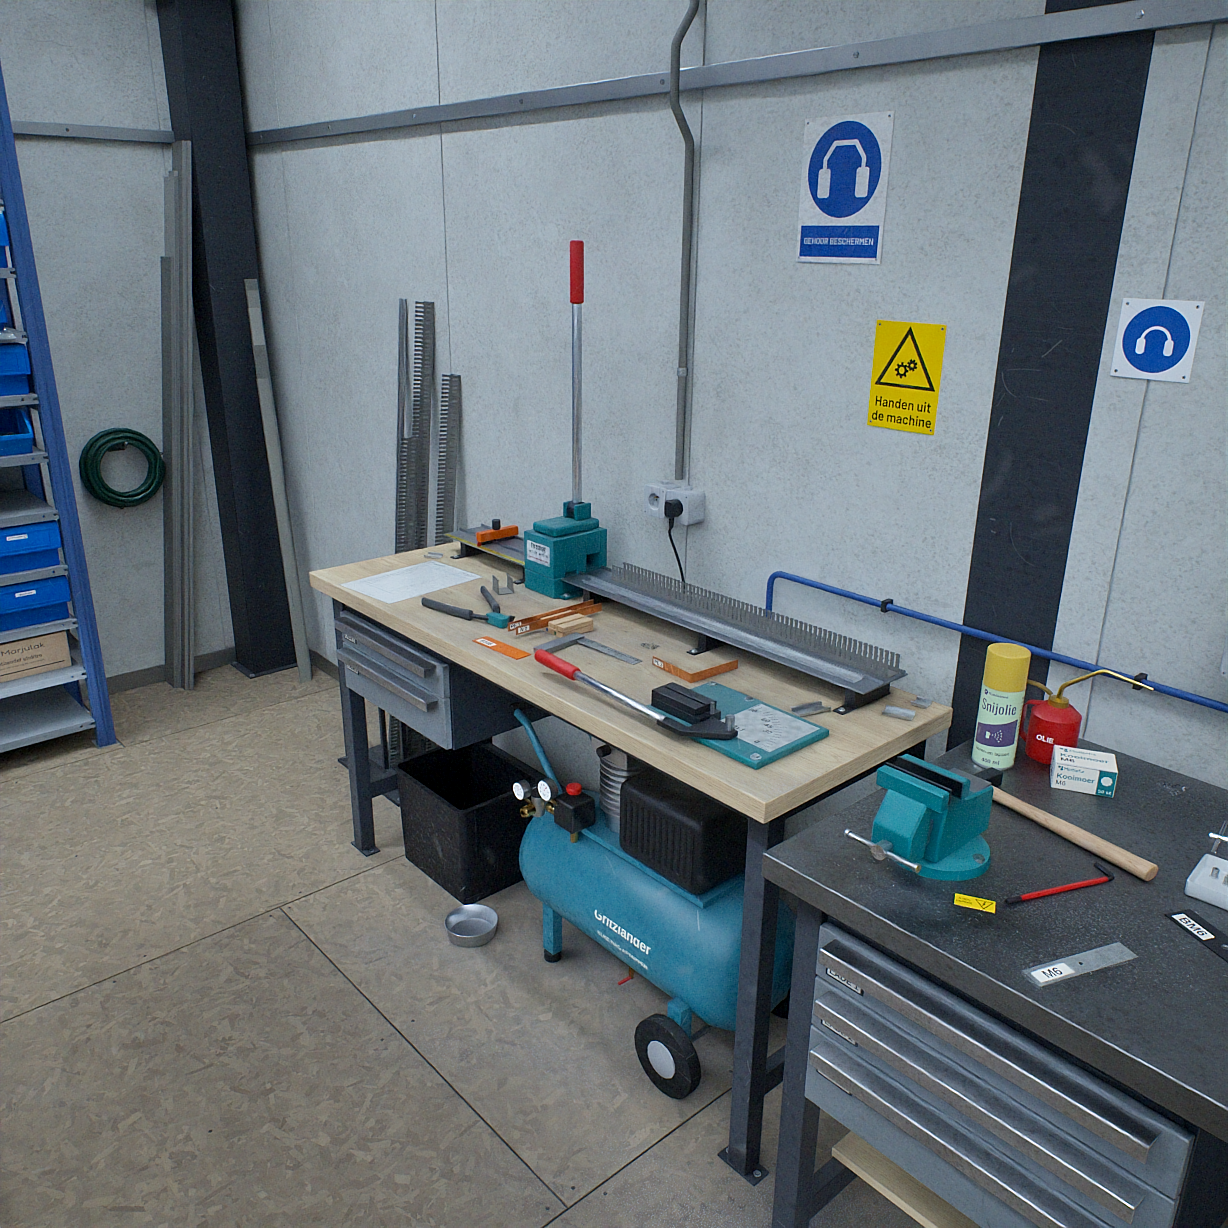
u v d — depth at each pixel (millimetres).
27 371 3204
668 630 2390
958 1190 1394
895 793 1392
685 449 2460
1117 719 1817
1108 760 1651
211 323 3809
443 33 2799
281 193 3674
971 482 1926
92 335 3705
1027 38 1662
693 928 2145
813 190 2039
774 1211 1716
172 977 2533
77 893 2851
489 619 2413
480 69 2717
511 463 2996
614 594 2471
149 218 3728
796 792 1718
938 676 2072
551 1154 2056
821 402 2139
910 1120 1386
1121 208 1629
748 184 2157
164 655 4180
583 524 2608
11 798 3324
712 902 2153
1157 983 1225
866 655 2086
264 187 3760
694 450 2439
